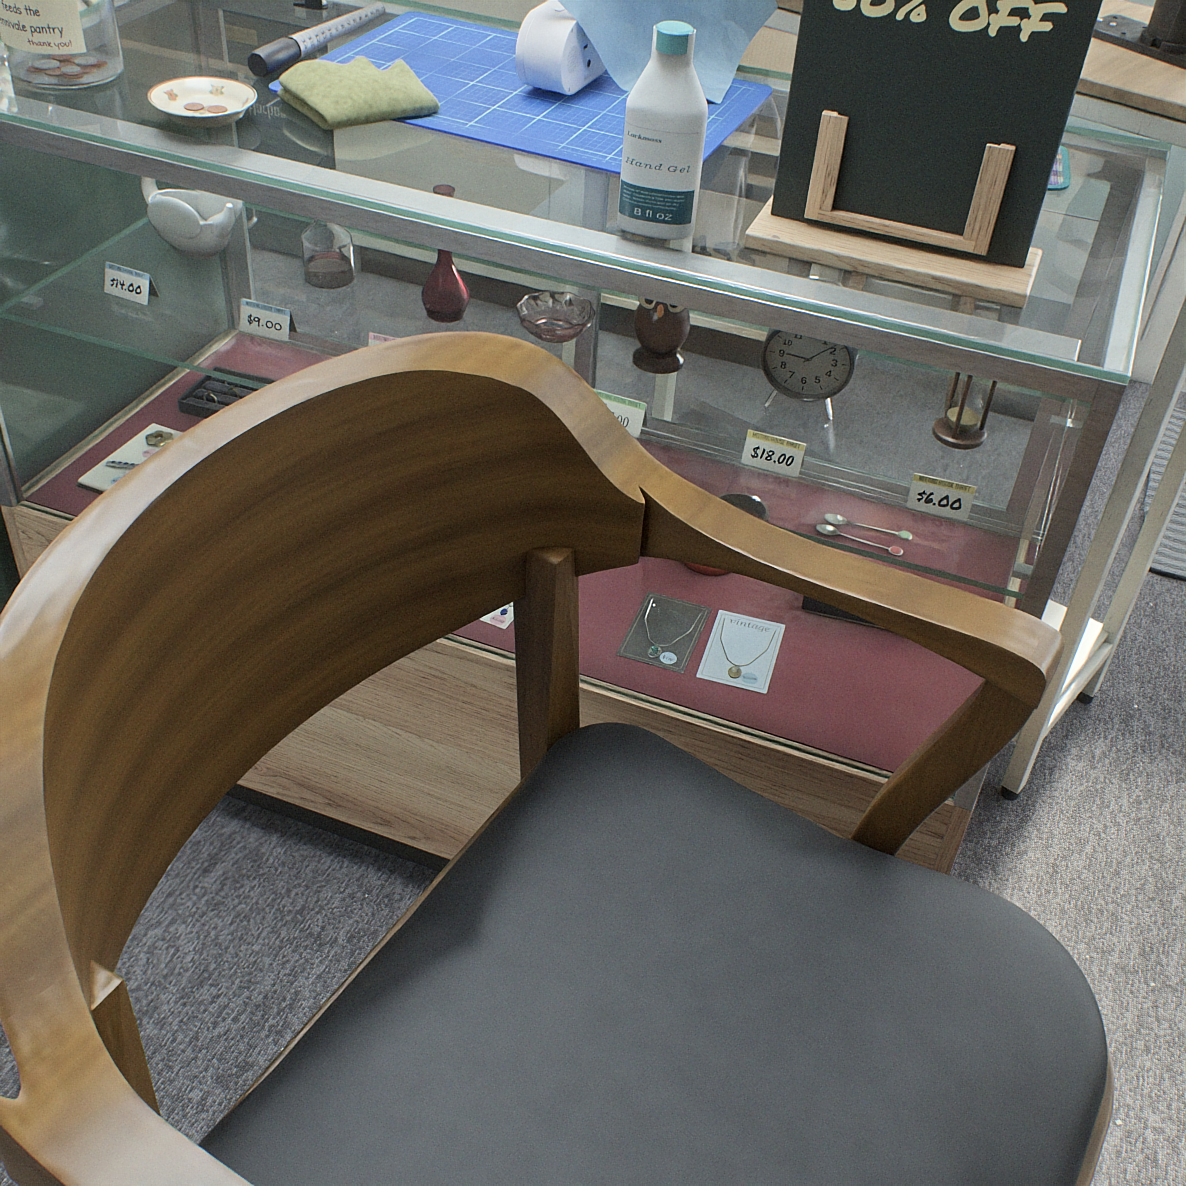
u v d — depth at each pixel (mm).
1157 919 1850
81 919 770
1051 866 1909
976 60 1055
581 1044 951
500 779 1607
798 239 1156
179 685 888
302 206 1231
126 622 805
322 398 906
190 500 837
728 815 1123
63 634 730
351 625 1044
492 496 1058
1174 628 2331
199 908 1768
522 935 1018
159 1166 667
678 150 1124
